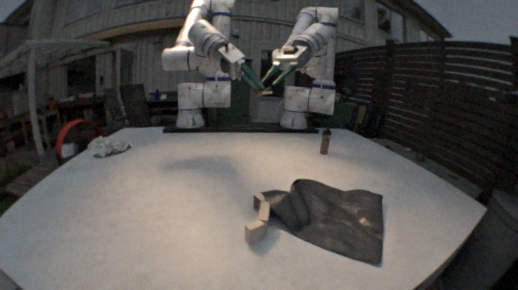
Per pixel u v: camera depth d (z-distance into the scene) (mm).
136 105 2324
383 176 674
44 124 1930
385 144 1593
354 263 294
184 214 422
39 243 171
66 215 295
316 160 816
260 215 377
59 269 155
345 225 398
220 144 950
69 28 2725
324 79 1083
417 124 1399
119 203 410
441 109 1095
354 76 2376
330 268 290
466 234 272
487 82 572
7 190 724
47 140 2044
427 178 645
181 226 380
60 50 2143
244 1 3789
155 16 3475
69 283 144
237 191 548
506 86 396
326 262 306
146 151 788
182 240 340
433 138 1209
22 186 961
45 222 234
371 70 2005
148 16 3425
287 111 1246
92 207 362
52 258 164
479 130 714
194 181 581
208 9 890
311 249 342
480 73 620
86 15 2768
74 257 201
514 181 359
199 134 1106
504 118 461
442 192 515
